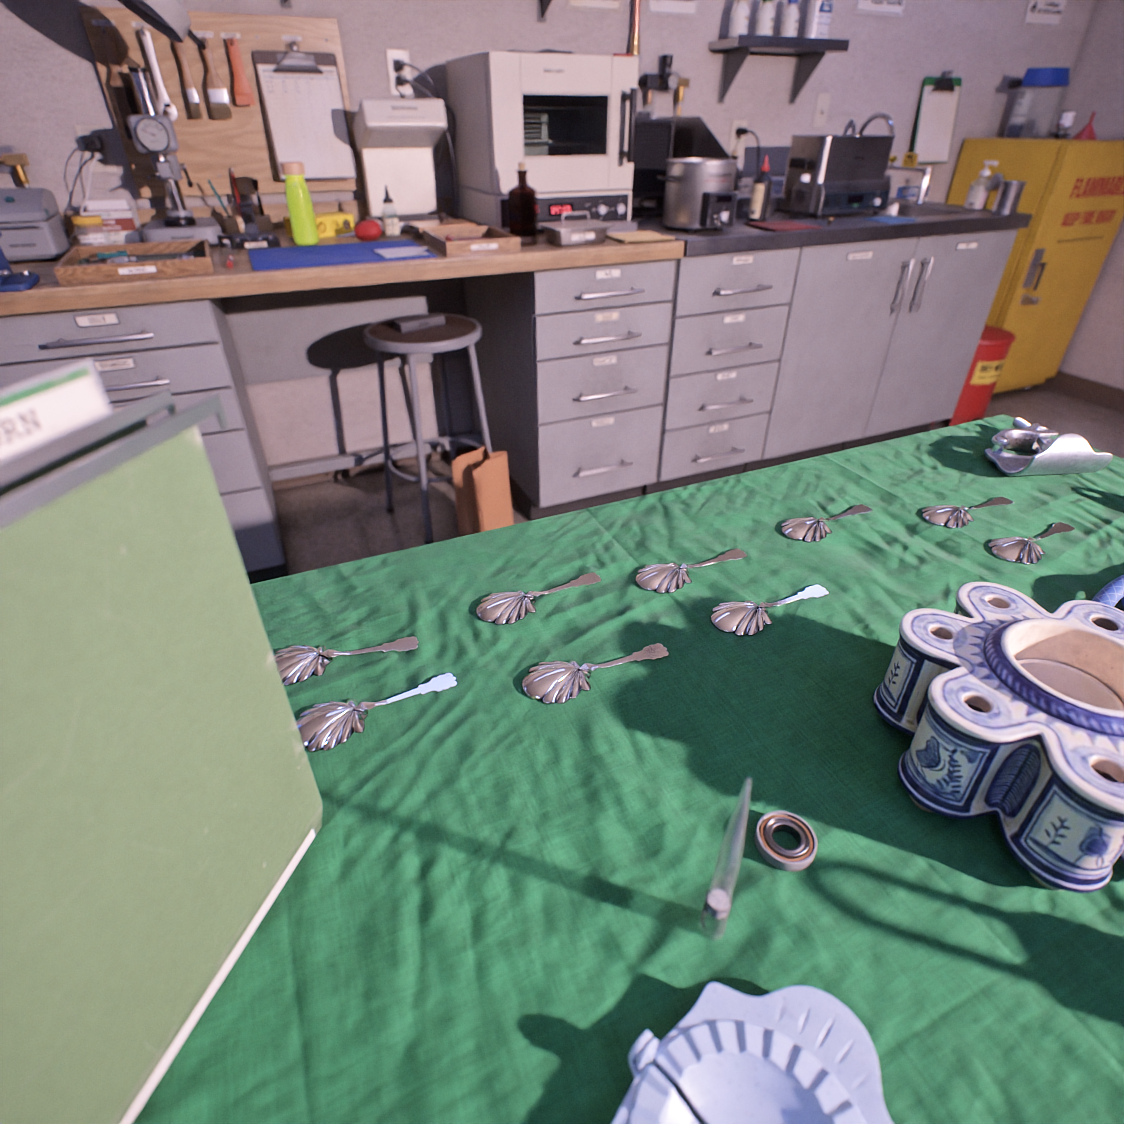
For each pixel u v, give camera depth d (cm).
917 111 284.7
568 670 44.5
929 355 260.9
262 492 179.0
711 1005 27.3
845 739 40.7
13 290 133.2
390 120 184.3
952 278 244.4
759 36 224.9
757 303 214.1
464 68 187.7
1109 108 298.5
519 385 210.0
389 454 226.8
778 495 66.9
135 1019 23.7
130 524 20.4
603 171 197.2
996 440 71.7
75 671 19.3
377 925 31.3
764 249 201.2
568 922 31.4
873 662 46.4
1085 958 30.1
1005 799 34.4
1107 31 292.8
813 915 31.7
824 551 58.3
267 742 28.8
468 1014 28.2
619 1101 25.7
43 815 19.0
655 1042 25.6
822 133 271.6
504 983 29.2
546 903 32.2
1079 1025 27.9
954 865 33.8
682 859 34.1
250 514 180.7
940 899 32.4
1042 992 28.9
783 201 242.0
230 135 191.3
